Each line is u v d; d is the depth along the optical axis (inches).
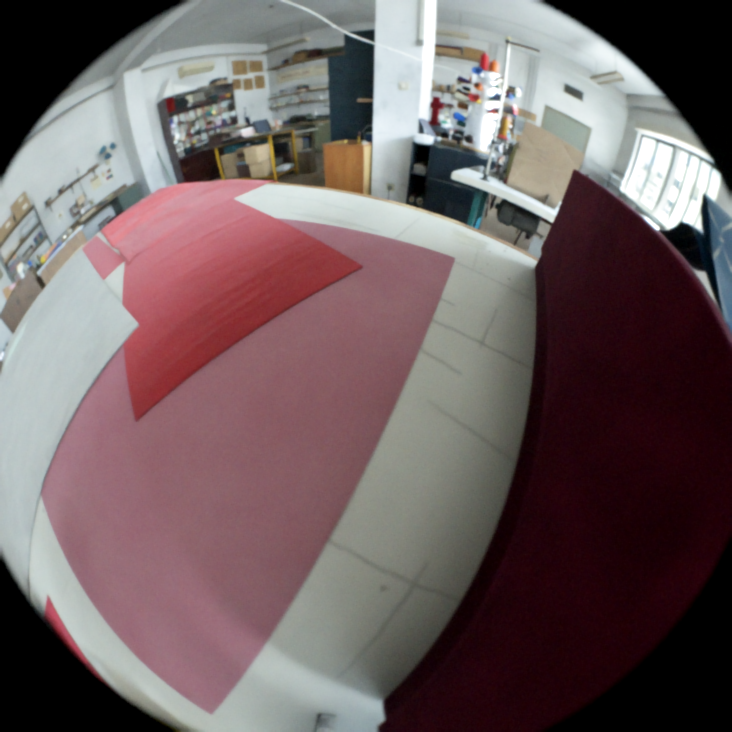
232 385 5.67
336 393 5.61
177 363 5.94
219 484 4.38
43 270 26.92
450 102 113.26
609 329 2.69
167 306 7.29
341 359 6.10
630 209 1.98
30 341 6.96
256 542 3.80
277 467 4.67
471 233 10.12
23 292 20.30
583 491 2.08
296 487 4.47
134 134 60.85
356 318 6.84
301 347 6.30
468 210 60.70
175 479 4.31
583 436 2.62
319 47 85.97
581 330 3.68
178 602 2.68
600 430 2.28
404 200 73.70
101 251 12.59
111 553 2.82
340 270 7.95
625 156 58.32
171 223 12.35
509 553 2.82
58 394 4.97
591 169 96.22
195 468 4.51
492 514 4.12
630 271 2.18
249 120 143.36
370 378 5.82
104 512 3.40
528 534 2.70
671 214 36.26
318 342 6.38
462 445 4.97
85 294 8.65
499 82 24.28
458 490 4.46
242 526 3.95
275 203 12.04
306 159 117.30
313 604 3.20
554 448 3.29
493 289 7.81
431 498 4.39
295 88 131.32
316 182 112.67
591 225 3.69
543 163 26.60
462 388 5.72
